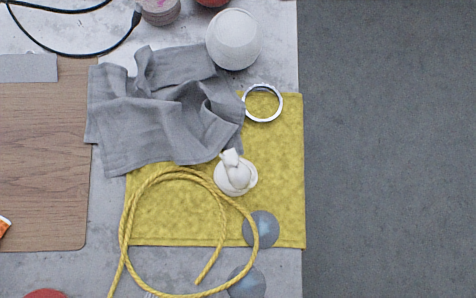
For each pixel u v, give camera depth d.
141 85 0.686
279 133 0.704
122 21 0.757
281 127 0.707
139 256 0.643
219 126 0.666
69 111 0.702
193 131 0.698
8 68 0.708
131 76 0.725
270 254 0.652
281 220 0.663
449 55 1.624
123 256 0.629
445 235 1.427
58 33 0.745
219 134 0.668
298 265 0.649
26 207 0.655
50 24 0.750
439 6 1.685
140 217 0.656
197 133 0.696
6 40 0.737
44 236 0.643
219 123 0.666
